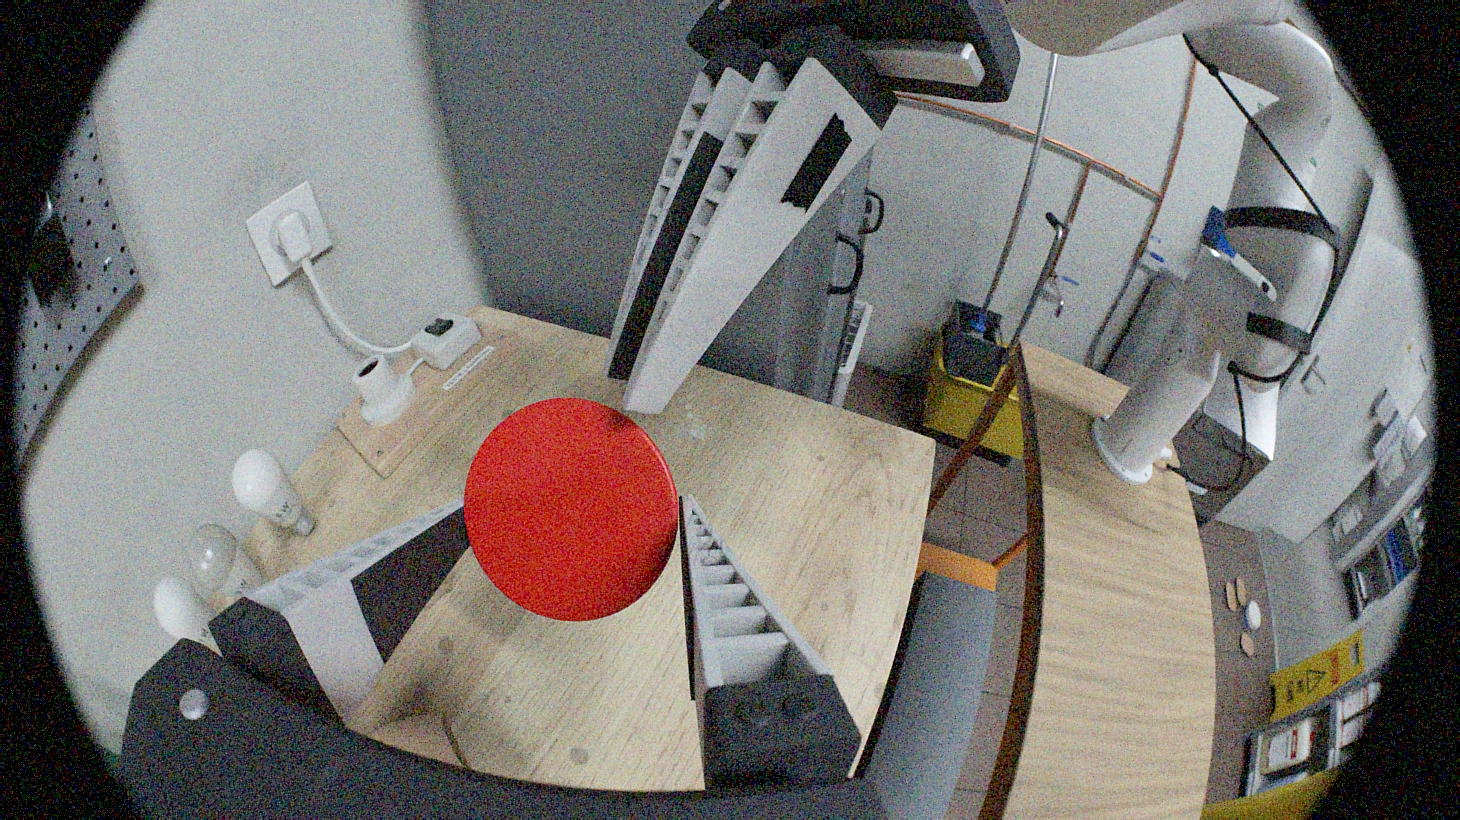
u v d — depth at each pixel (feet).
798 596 0.807
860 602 0.789
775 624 0.214
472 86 0.970
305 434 1.025
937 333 5.014
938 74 0.197
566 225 1.296
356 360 1.195
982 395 3.900
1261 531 2.825
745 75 0.295
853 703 0.640
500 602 0.776
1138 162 2.195
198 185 0.328
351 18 0.502
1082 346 3.965
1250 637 1.772
